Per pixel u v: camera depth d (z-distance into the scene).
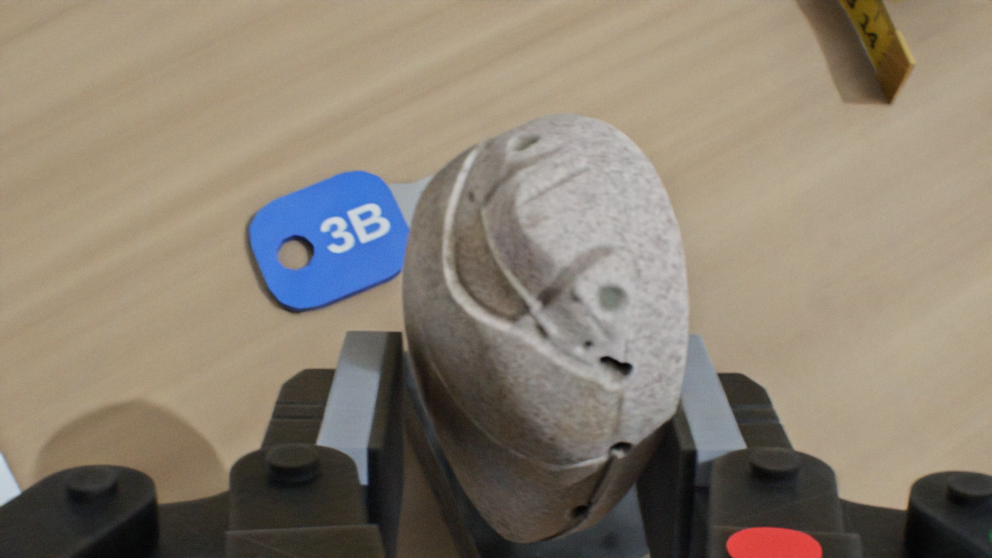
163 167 0.266
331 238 0.259
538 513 0.160
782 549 0.106
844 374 0.255
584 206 0.136
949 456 0.250
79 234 0.260
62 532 0.117
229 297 0.256
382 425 0.143
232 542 0.106
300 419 0.155
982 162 0.273
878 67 0.277
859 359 0.256
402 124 0.271
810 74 0.279
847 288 0.262
